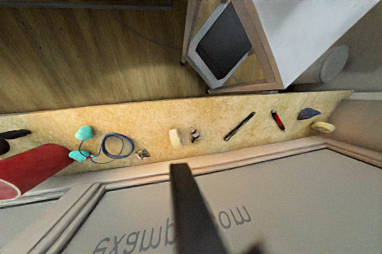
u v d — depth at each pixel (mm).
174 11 615
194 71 807
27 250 118
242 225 152
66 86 692
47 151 190
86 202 187
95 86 727
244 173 253
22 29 529
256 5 158
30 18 517
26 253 116
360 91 596
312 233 135
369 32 539
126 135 233
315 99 289
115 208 188
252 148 322
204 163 270
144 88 799
